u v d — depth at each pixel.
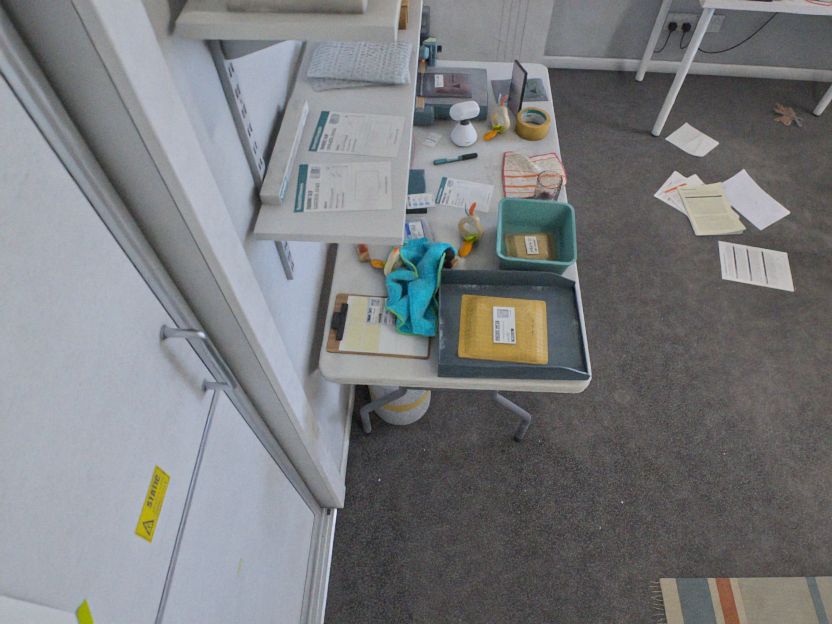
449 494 1.781
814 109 2.892
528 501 1.769
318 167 0.873
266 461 1.157
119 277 0.584
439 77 1.669
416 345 1.239
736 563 1.662
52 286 0.478
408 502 1.766
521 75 1.570
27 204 0.443
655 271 2.282
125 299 0.597
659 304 2.191
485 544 1.697
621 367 2.036
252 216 0.829
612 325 2.136
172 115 0.526
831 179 2.595
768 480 1.803
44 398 0.472
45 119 0.453
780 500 1.767
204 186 0.609
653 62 3.008
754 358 2.057
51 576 0.485
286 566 1.354
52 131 0.463
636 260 2.313
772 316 2.161
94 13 0.402
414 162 1.571
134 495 0.628
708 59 2.983
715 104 2.902
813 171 2.625
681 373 2.022
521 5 2.665
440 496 1.777
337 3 0.529
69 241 0.499
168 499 0.714
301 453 1.284
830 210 2.482
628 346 2.085
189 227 0.609
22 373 0.445
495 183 1.526
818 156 2.685
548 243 1.388
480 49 2.873
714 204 2.481
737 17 2.774
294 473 1.372
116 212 0.558
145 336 0.643
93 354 0.542
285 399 1.013
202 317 0.775
